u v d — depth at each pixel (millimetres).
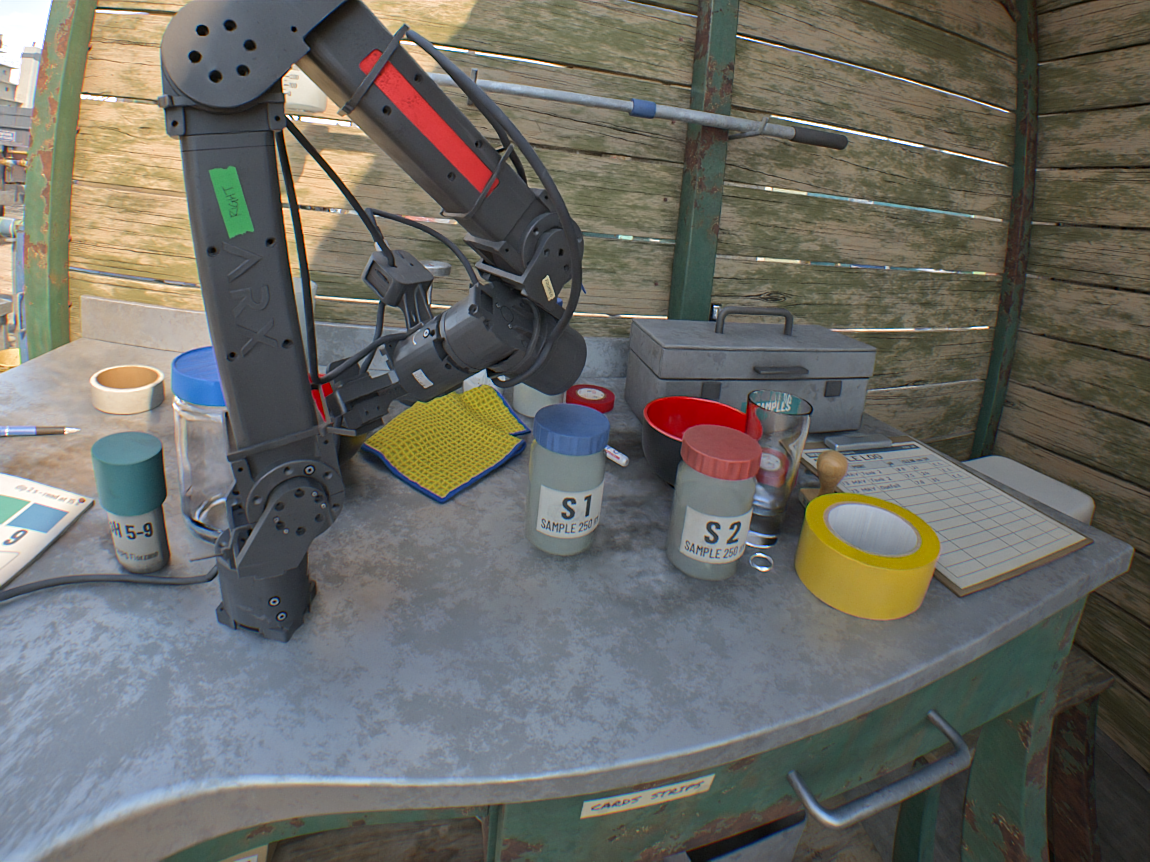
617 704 242
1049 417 1031
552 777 189
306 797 158
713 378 630
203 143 230
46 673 174
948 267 1130
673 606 333
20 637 186
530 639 291
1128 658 713
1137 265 872
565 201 896
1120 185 932
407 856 437
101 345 630
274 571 245
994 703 305
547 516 383
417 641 276
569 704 240
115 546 259
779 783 243
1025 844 342
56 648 185
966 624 284
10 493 272
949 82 1116
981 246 1160
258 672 218
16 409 390
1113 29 945
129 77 713
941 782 477
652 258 939
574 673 265
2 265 3402
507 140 344
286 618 256
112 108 708
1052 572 322
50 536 251
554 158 889
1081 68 1041
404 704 224
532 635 295
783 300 1013
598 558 385
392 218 441
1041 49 1157
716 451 374
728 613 326
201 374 325
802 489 486
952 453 1171
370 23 280
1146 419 782
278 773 159
